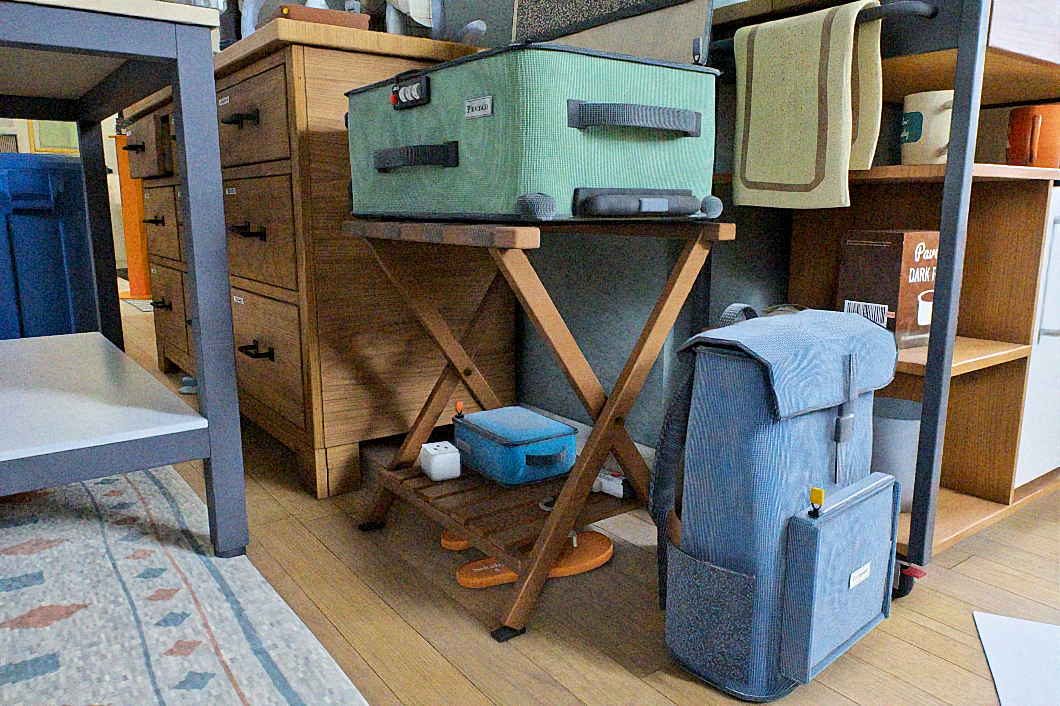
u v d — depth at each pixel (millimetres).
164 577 1141
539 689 886
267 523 1349
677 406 954
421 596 1097
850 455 924
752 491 820
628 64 936
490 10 1655
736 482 832
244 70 1518
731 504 841
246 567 1173
